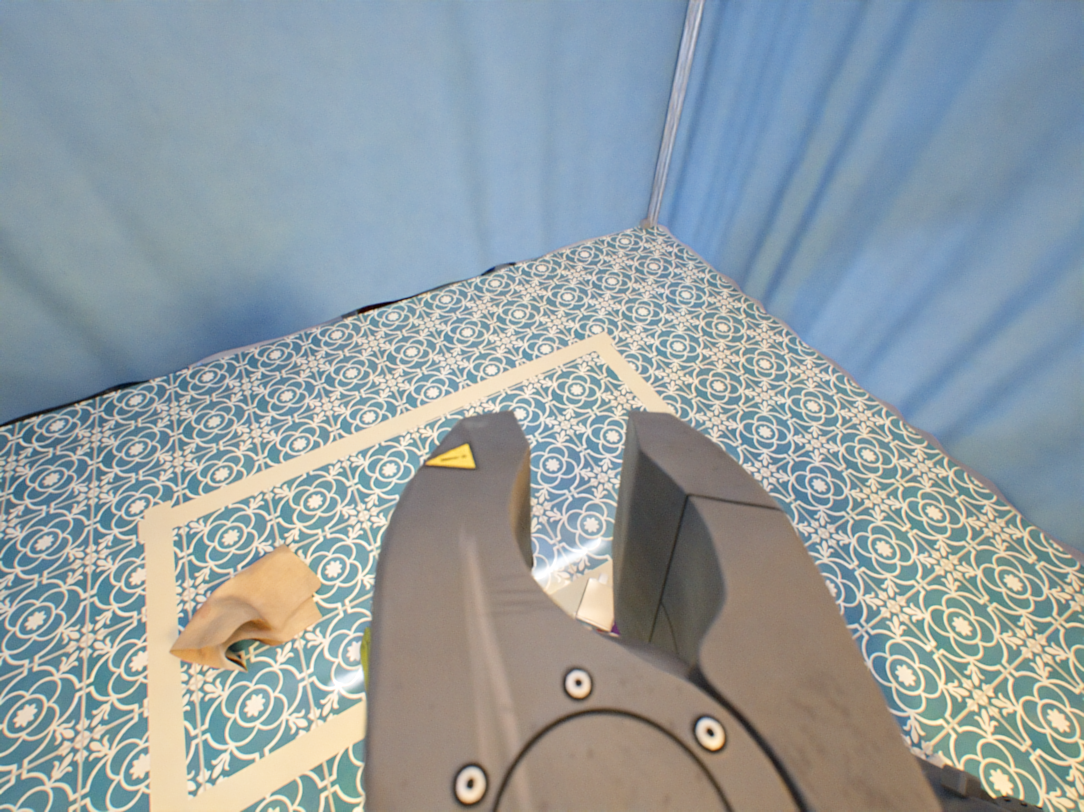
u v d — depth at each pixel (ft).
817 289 2.744
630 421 0.432
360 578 2.010
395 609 0.233
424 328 2.979
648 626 0.410
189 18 1.811
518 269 3.372
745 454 2.419
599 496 2.262
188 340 2.673
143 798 1.558
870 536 2.151
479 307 3.111
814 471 2.360
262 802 1.555
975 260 2.013
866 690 0.203
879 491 2.294
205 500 2.227
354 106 2.258
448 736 0.187
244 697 1.737
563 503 2.237
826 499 2.265
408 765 0.179
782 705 0.198
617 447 2.437
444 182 2.736
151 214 2.174
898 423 2.553
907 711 1.732
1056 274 1.815
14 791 1.565
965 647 1.867
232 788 1.576
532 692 0.201
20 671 1.782
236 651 1.831
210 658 1.803
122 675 1.777
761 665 0.211
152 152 2.017
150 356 2.596
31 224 1.979
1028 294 1.918
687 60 2.867
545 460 2.384
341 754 1.636
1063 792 1.592
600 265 3.412
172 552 2.070
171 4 1.763
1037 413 2.047
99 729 1.673
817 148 2.440
